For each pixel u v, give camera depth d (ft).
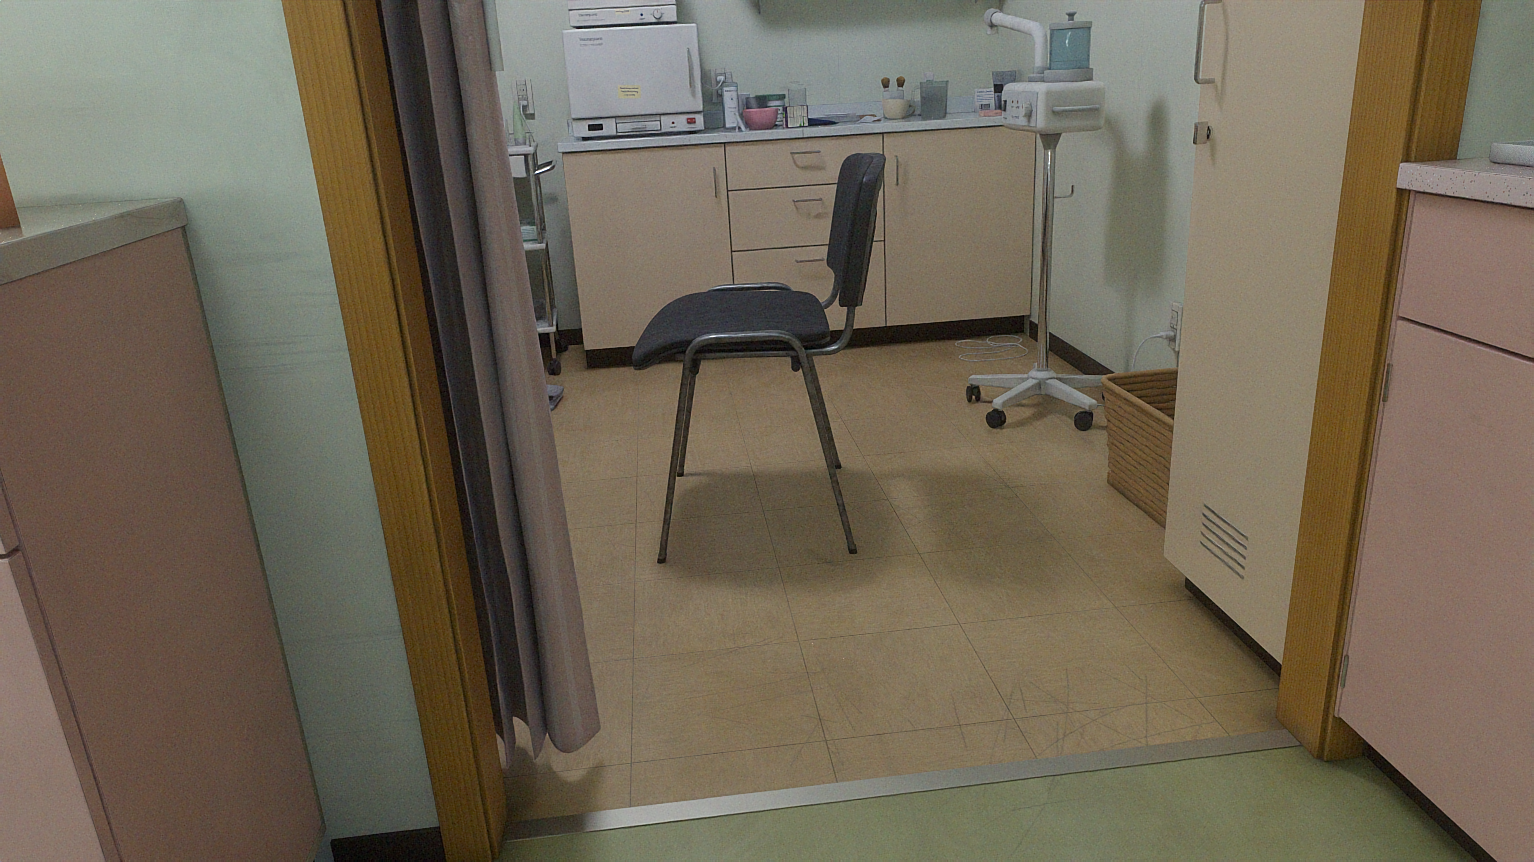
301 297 3.750
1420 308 4.069
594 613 6.694
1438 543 4.083
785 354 6.993
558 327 13.453
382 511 4.005
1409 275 4.113
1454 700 4.070
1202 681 5.620
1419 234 4.040
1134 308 9.830
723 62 12.647
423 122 4.439
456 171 4.255
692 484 8.711
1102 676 5.716
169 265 3.486
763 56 12.678
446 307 4.647
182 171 3.570
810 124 11.946
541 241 11.716
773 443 9.562
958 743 5.223
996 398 9.572
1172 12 8.652
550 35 12.329
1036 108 8.692
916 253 12.210
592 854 4.612
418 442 3.940
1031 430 9.526
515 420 4.544
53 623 2.683
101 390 3.004
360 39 3.520
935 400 10.518
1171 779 4.881
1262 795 4.744
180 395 3.484
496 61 4.170
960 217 12.132
